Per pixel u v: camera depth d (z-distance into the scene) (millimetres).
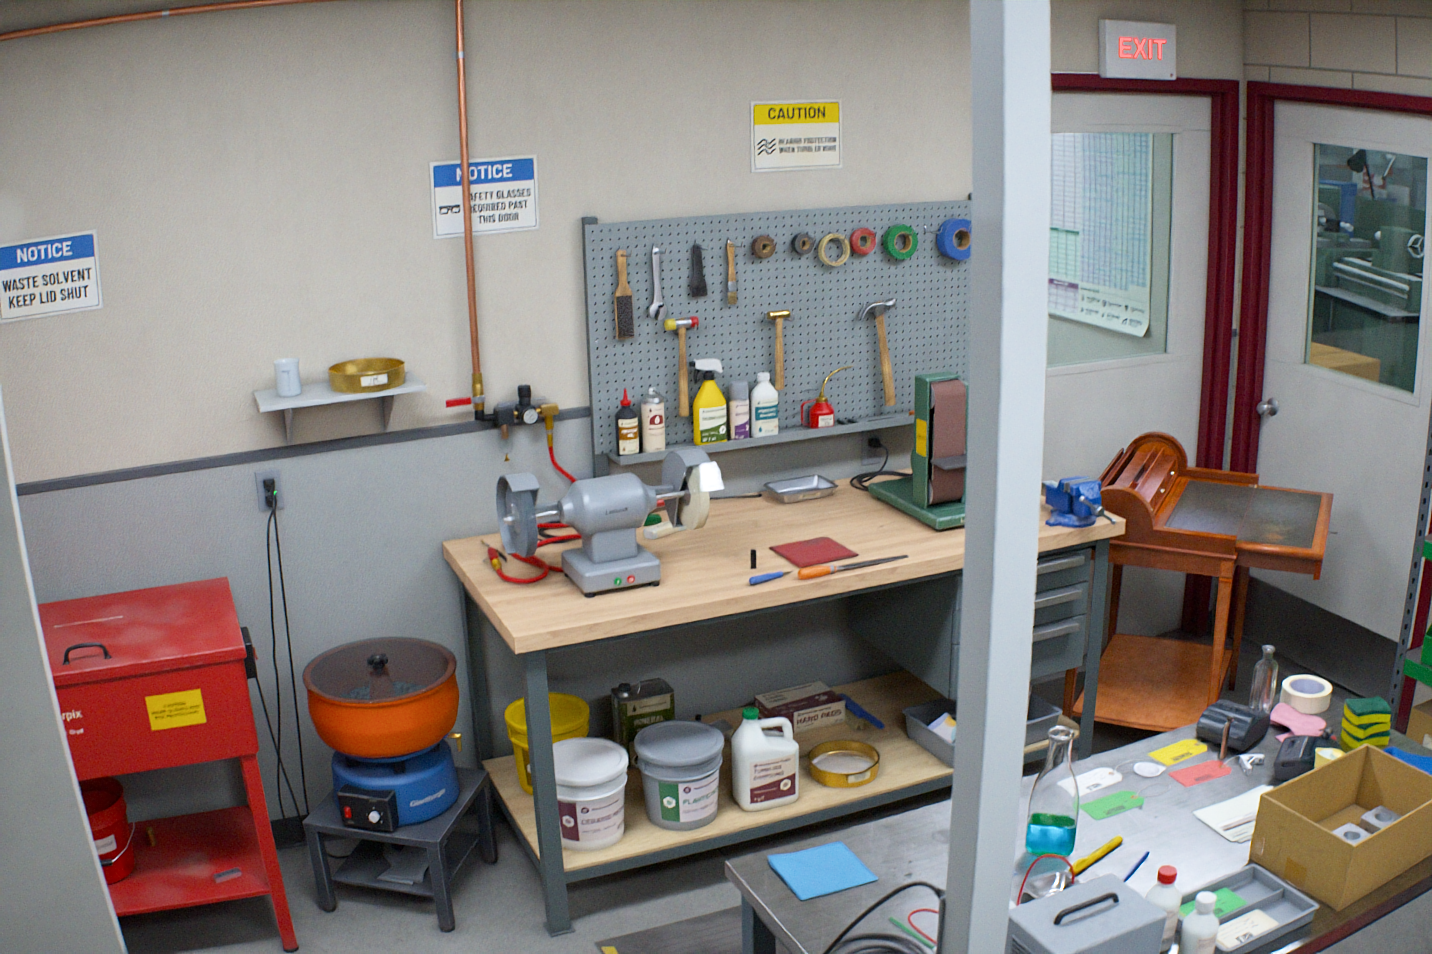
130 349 3337
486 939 3445
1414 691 4225
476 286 3688
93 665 2955
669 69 3748
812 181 4016
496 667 4002
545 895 3464
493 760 4013
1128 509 4021
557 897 3444
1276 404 4817
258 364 3494
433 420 3735
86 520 3393
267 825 3234
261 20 3258
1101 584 3928
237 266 3404
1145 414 4881
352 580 3753
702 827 3635
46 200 3142
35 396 3255
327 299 3528
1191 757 2505
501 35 3531
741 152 3901
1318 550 3837
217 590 3428
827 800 3757
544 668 3261
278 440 3568
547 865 3407
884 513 3980
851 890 2144
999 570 1470
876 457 4348
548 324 3801
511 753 4095
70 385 3290
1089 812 2337
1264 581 4998
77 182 3166
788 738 3732
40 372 3246
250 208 3379
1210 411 4954
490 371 3767
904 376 4278
